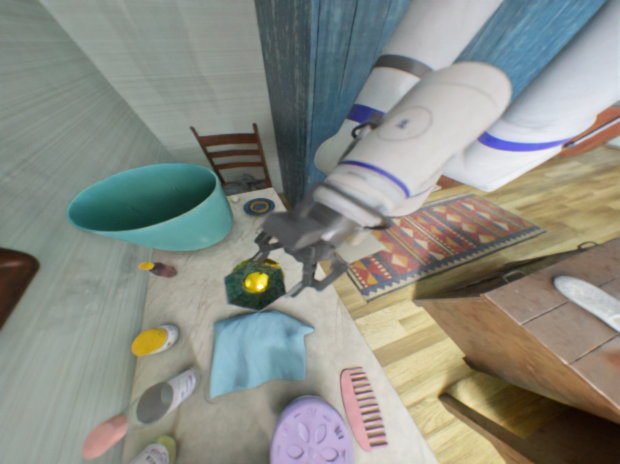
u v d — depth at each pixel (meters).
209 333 0.367
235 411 0.290
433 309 0.914
